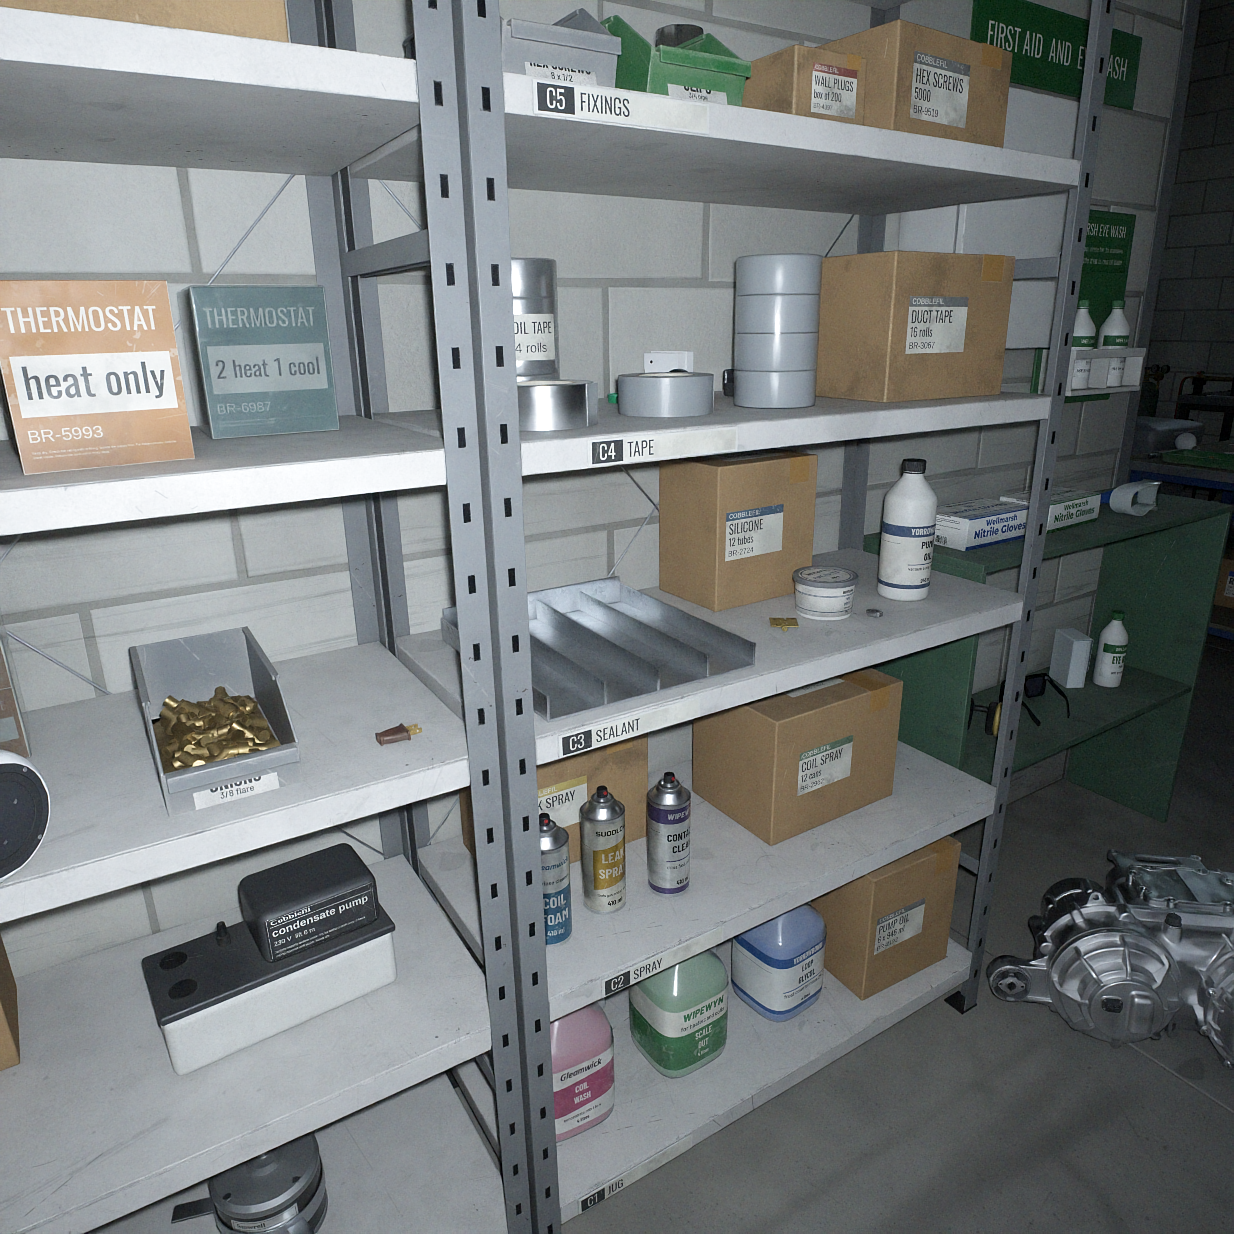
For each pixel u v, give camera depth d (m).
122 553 1.111
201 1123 0.946
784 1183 1.395
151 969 1.042
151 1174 0.888
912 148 1.069
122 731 1.030
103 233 1.011
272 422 0.982
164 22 0.703
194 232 1.062
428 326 1.246
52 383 0.736
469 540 0.889
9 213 0.959
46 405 0.737
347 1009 1.108
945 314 1.277
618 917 1.277
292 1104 0.970
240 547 1.189
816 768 1.453
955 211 1.564
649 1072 1.468
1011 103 1.539
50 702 1.112
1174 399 5.853
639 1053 1.507
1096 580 2.417
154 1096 0.980
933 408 1.214
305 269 1.138
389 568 1.301
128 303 0.754
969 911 2.040
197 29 0.716
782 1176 1.407
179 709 1.010
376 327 1.199
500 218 0.818
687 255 1.442
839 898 1.622
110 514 0.711
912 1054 1.641
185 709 1.014
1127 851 2.256
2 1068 1.012
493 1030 1.080
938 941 1.688
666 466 1.463
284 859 1.341
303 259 1.134
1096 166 1.950
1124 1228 1.307
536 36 0.814
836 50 1.182
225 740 0.941
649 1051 1.466
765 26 1.408
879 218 1.610
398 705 1.092
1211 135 5.369
